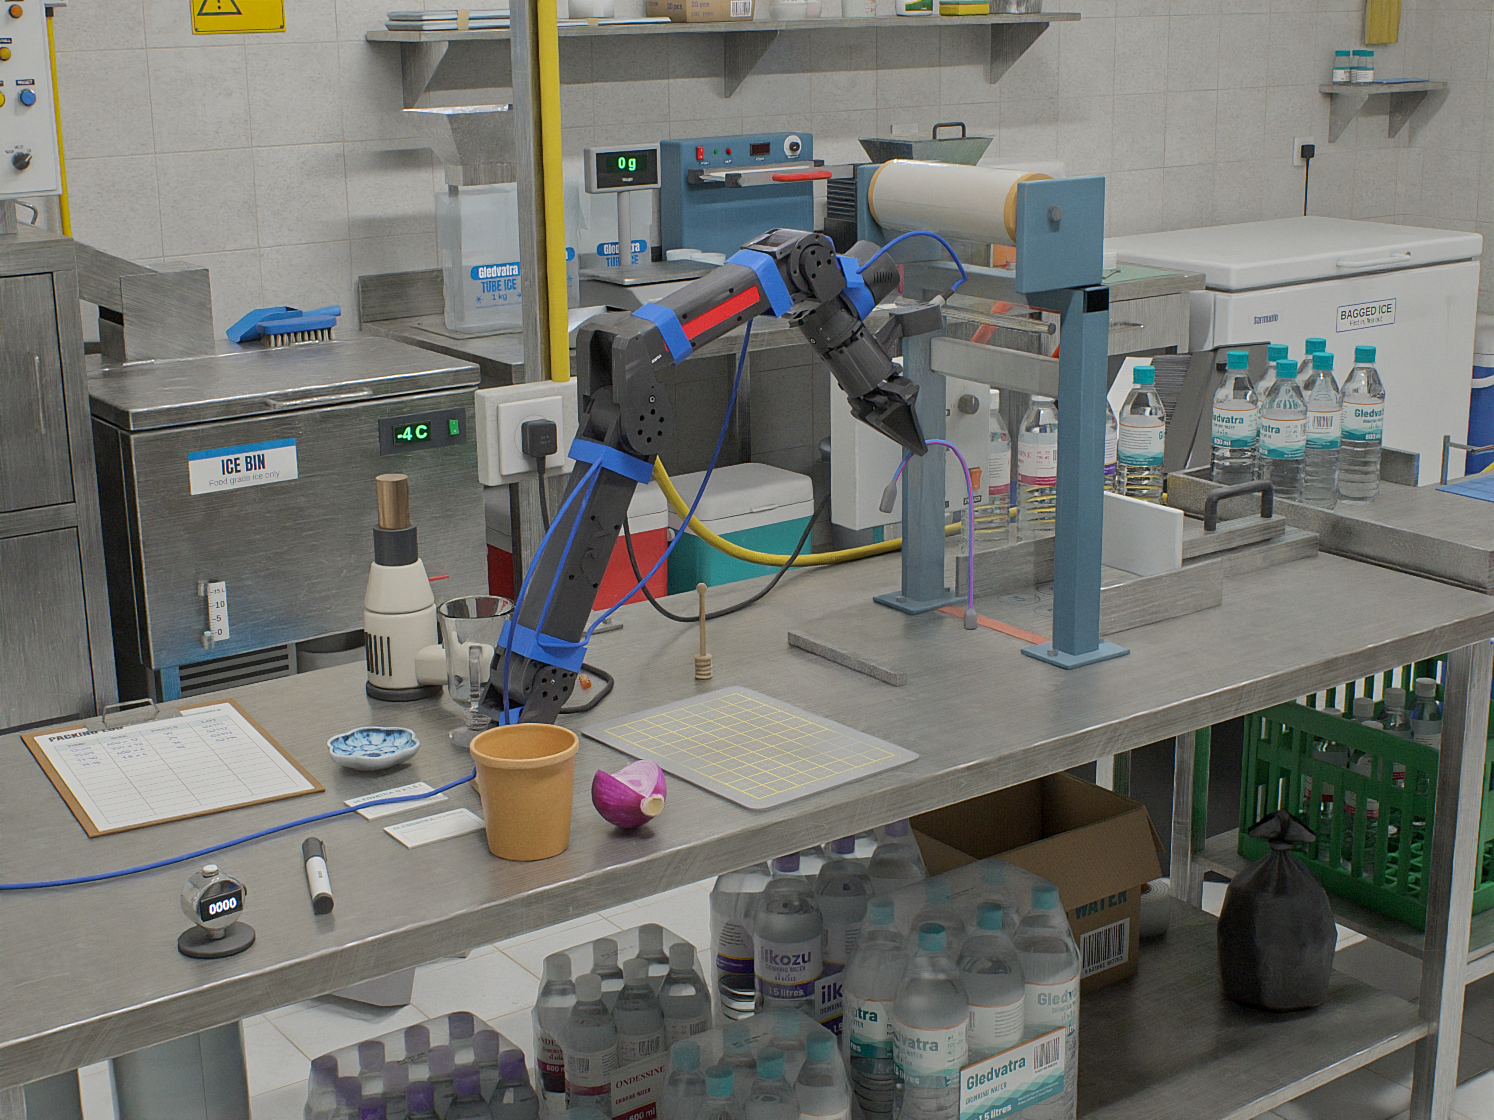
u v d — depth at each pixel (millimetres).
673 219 4843
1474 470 6002
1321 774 3079
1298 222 5966
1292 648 2466
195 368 3961
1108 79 5706
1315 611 2606
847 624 2583
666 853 1920
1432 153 6434
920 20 4973
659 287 4408
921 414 2585
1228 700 2340
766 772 2098
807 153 4980
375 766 2101
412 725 2255
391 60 4483
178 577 3702
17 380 3447
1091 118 5700
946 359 2543
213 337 4107
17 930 1775
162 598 3693
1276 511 2957
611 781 1939
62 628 3579
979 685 2355
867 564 2844
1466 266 5664
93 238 4190
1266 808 3242
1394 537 2797
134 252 4245
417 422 3908
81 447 3531
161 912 1807
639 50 4833
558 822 1904
